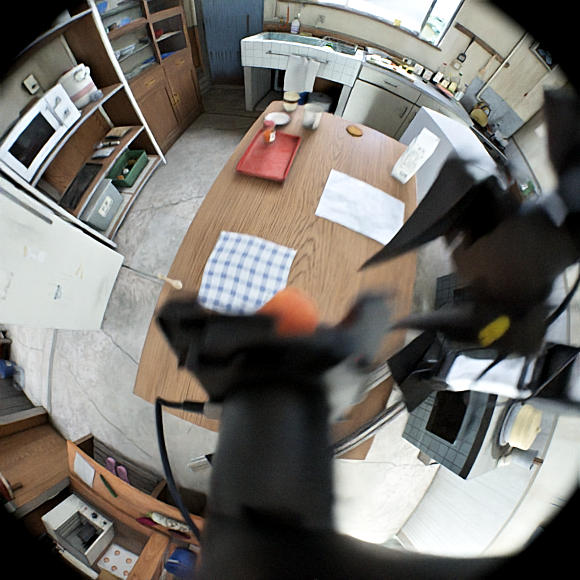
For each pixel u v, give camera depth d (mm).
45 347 945
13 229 302
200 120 1503
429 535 561
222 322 77
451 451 640
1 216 224
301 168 602
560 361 91
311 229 557
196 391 445
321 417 69
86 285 843
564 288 494
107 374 1005
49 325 592
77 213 748
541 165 587
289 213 561
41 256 491
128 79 626
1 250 262
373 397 477
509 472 410
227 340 70
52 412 823
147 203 1276
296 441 57
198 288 498
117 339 1066
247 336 69
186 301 89
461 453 573
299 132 644
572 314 402
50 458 494
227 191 561
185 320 84
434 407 937
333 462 56
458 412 733
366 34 746
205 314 79
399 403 458
